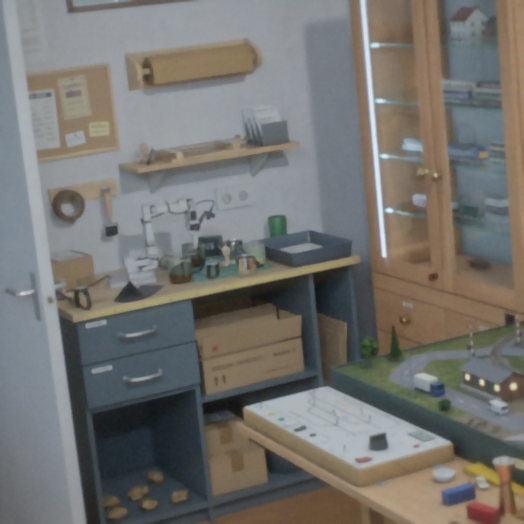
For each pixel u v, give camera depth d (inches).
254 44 214.20
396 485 126.97
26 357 180.93
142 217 202.29
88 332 188.44
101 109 207.27
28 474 189.98
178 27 211.17
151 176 211.18
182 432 205.08
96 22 205.51
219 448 204.71
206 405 220.36
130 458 215.97
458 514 119.23
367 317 233.00
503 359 150.18
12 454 194.95
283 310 212.74
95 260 210.71
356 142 227.34
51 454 179.34
